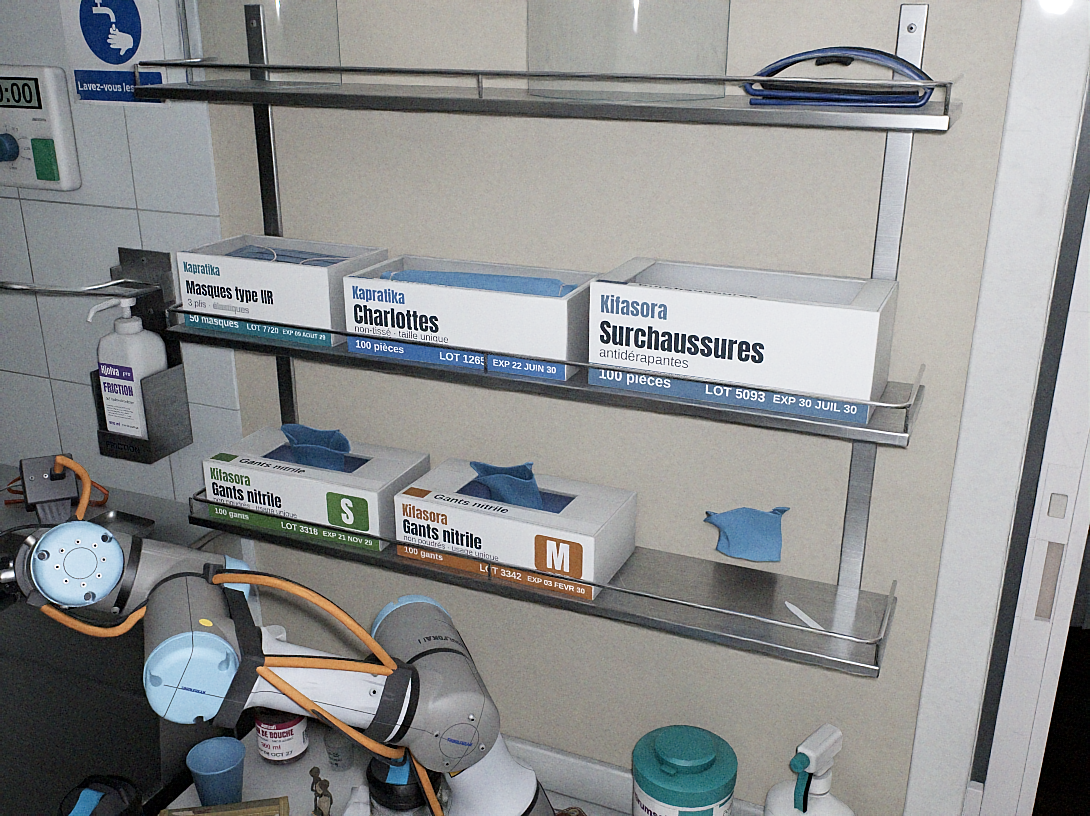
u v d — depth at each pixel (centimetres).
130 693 157.8
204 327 120.7
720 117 88.8
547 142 111.4
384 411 130.9
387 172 120.1
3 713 168.9
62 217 140.8
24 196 142.3
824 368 93.1
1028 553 112.2
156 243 135.8
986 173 95.9
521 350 104.7
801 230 104.0
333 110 120.3
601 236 112.4
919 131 97.0
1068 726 296.4
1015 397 99.7
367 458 131.7
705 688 125.3
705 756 116.7
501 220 116.4
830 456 110.2
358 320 110.9
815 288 103.2
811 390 94.2
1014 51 91.0
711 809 115.8
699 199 107.0
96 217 138.4
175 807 135.2
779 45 99.4
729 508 116.6
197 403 141.9
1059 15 88.6
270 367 135.8
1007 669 117.2
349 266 114.7
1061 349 105.1
